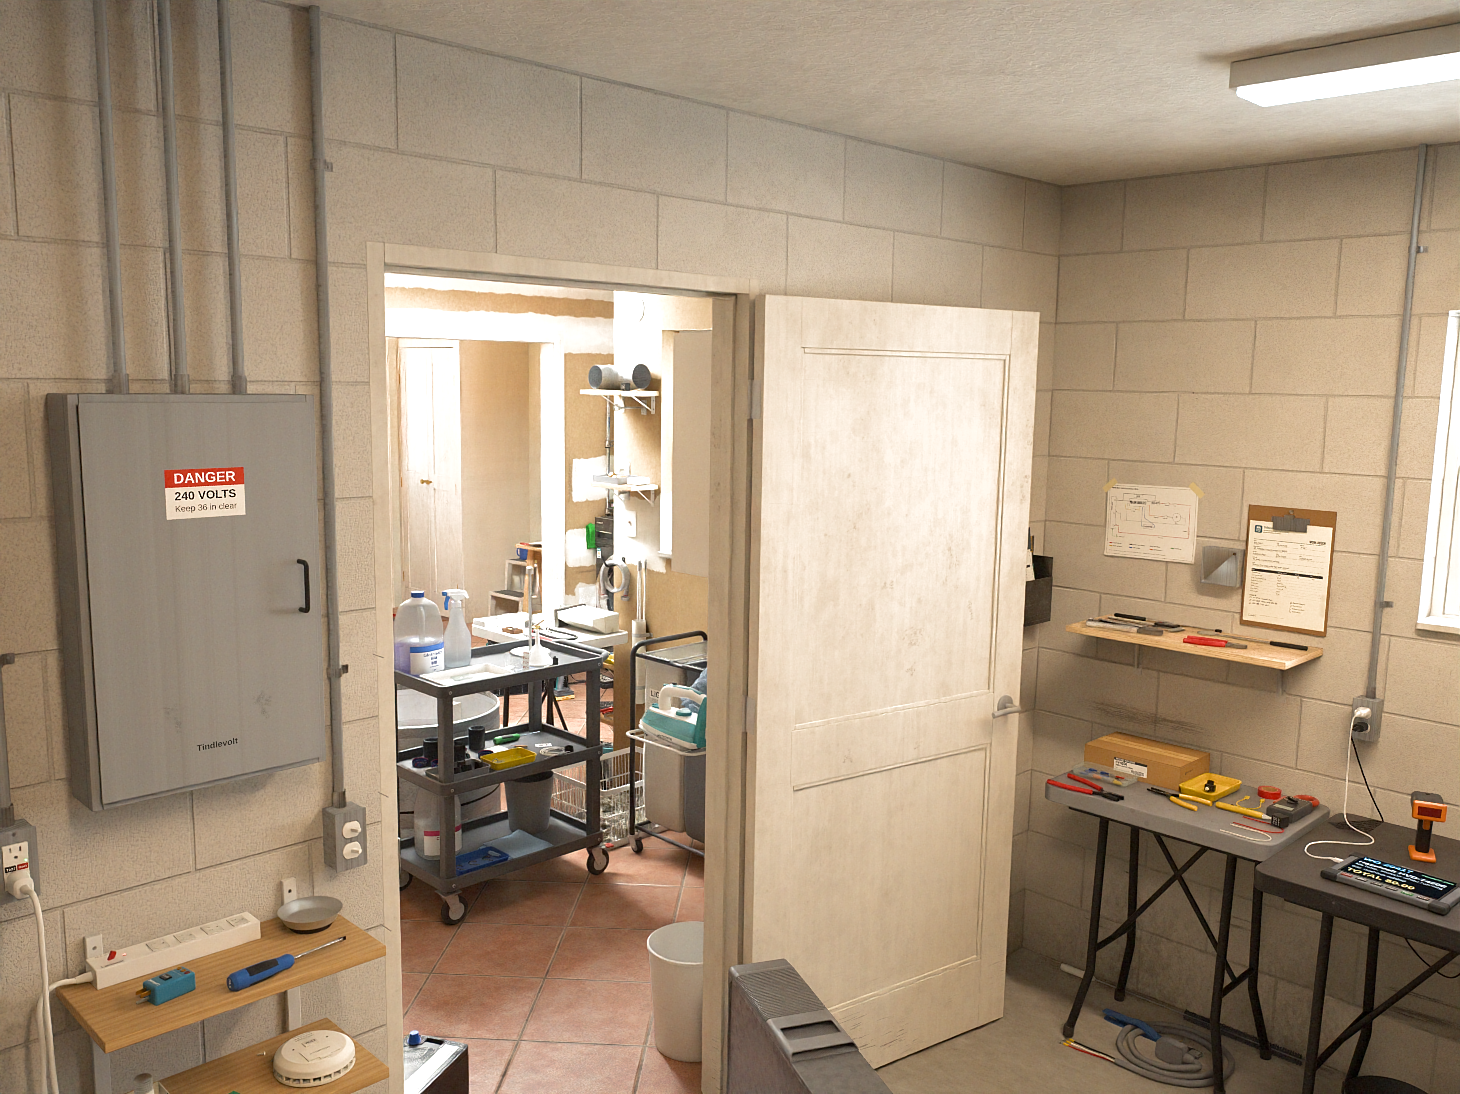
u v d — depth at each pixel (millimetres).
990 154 3183
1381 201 3047
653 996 3348
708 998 3112
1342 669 3215
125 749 1826
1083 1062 3340
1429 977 3131
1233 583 3361
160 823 1980
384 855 2280
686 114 2592
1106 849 3759
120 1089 1983
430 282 6645
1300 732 3307
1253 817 3151
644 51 2232
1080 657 3763
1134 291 3531
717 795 3000
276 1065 2015
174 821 1995
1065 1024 3474
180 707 1877
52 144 1759
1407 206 3006
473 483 8988
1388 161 3027
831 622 2989
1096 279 3612
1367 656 3167
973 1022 3475
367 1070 2050
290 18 1979
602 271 2483
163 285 1888
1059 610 3801
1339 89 2184
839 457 2936
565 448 7417
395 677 4142
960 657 3266
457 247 2242
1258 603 3350
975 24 2029
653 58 2280
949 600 3214
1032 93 2506
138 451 1791
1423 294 2999
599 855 4521
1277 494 3293
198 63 1887
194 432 1844
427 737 4522
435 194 2198
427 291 6638
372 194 2113
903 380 3022
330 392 2078
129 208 1841
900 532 3082
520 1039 3408
